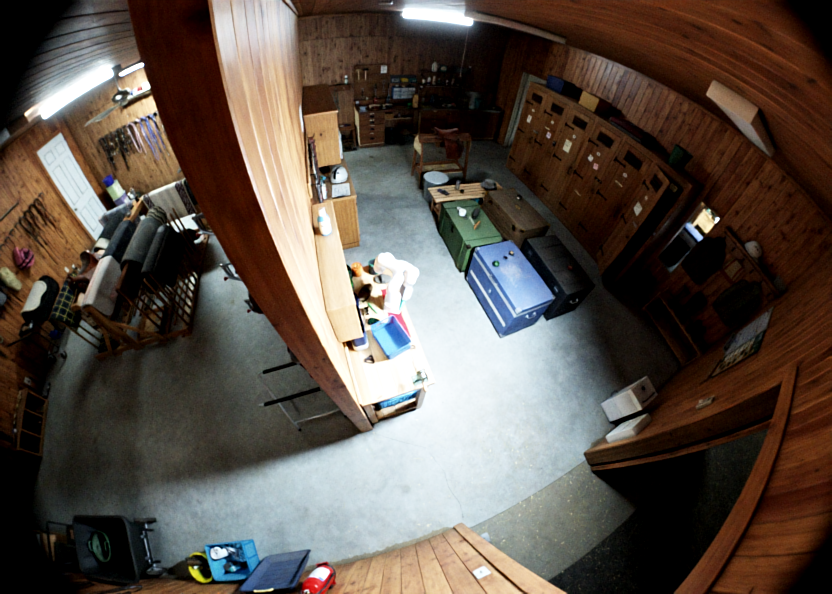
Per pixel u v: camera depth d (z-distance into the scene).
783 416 0.489
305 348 0.822
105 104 2.264
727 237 2.325
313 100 2.402
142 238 2.190
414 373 1.890
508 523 1.964
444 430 2.468
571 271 3.092
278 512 1.788
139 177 3.821
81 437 1.451
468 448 2.382
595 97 3.216
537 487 2.178
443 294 3.423
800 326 0.849
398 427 2.439
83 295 1.672
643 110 2.895
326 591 1.074
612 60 2.854
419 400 2.260
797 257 1.440
